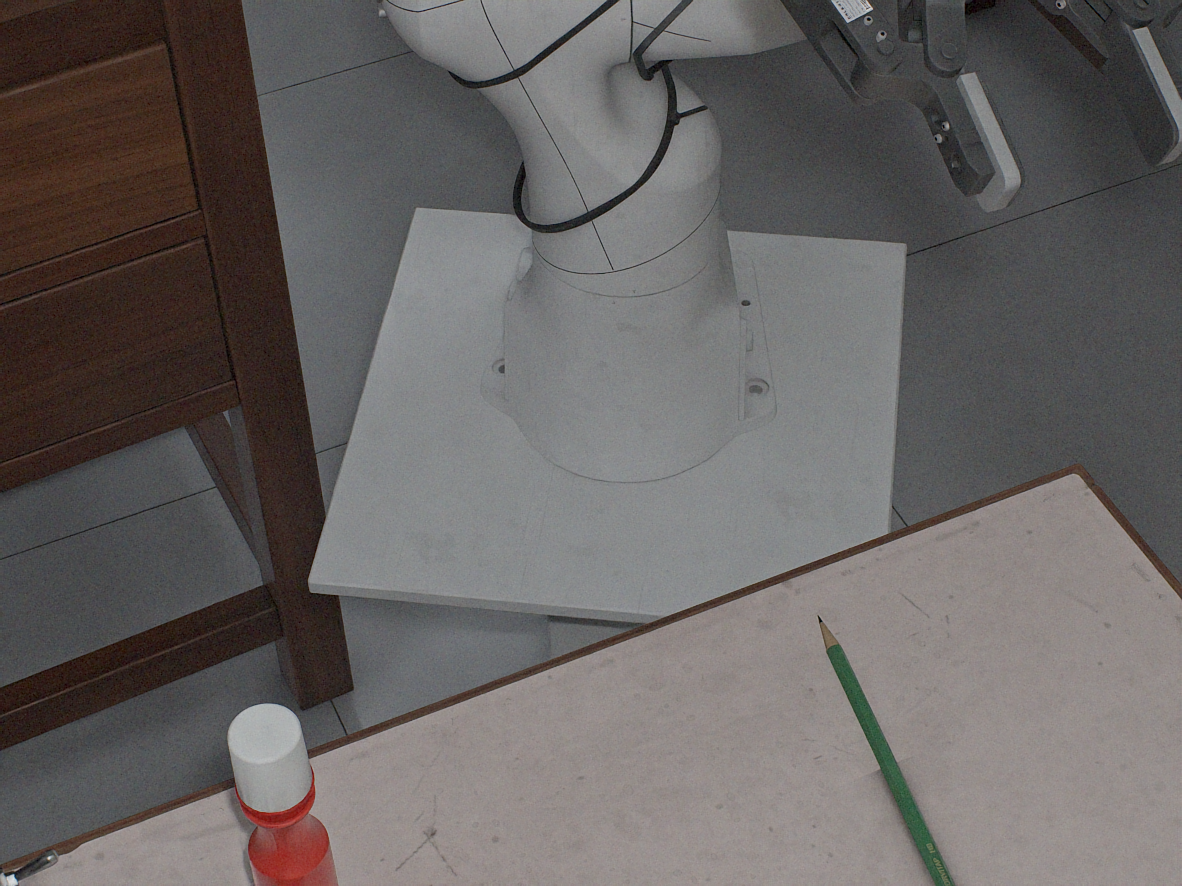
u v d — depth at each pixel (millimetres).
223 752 2067
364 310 2471
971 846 953
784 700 1008
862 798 971
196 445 2181
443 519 1343
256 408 1802
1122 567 1057
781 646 1029
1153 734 991
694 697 1010
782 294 1473
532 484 1361
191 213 1642
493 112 2706
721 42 1149
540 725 1001
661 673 1020
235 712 2098
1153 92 668
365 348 2430
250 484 1892
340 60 2783
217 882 949
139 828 968
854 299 1468
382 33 2819
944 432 2326
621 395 1322
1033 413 2342
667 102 1229
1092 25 693
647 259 1249
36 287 1618
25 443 1713
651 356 1304
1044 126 2666
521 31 1128
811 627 1036
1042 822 961
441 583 1309
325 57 2787
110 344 1687
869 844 955
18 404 1683
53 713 1950
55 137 1539
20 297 1622
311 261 2528
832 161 2630
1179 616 1036
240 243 1679
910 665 1020
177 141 1591
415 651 2143
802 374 1421
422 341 1449
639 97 1221
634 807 970
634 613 1293
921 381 2378
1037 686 1010
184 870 953
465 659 2135
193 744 2074
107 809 2026
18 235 1580
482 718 1004
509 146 2661
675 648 1029
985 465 2293
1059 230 2538
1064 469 1102
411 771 985
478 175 2625
